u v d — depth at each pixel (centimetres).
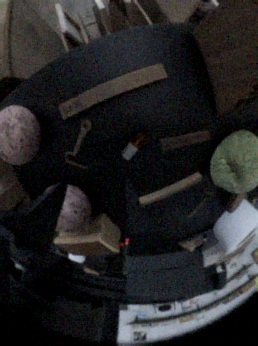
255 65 5.1
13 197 16.9
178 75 14.7
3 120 10.2
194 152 17.6
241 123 15.8
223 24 5.8
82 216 14.7
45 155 18.5
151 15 35.6
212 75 13.3
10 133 10.6
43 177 19.7
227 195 19.2
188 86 15.0
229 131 16.4
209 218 22.2
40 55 30.7
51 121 17.0
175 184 18.7
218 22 6.2
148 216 5.8
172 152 17.7
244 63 6.5
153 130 16.9
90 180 19.3
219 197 20.3
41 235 7.0
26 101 16.1
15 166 19.6
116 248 17.0
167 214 21.2
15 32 16.3
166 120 16.5
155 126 16.7
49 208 8.8
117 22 40.0
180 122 16.4
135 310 48.9
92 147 17.8
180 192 19.6
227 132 16.4
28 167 19.4
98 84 15.5
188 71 14.4
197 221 22.3
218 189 19.6
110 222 21.1
